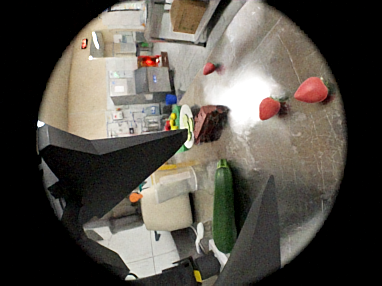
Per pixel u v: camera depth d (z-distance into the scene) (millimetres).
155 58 3998
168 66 3803
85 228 702
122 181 78
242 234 57
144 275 446
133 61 3941
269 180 64
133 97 3351
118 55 8050
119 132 3563
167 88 3371
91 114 3390
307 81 104
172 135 86
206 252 458
